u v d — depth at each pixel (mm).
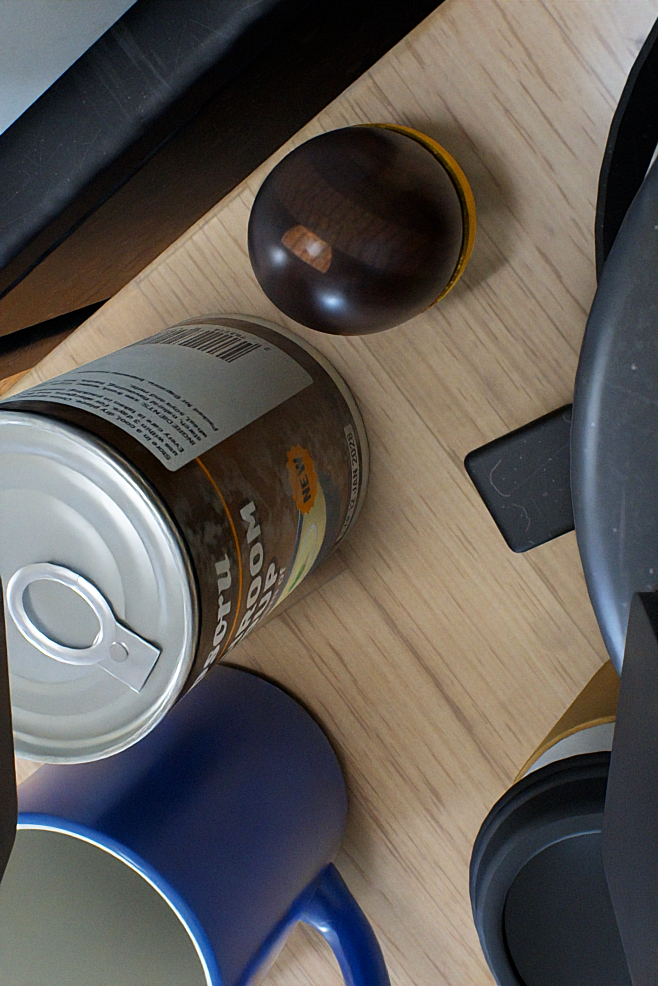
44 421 277
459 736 389
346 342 368
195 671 290
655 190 137
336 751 404
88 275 521
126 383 307
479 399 360
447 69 339
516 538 323
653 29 300
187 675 283
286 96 477
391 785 401
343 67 496
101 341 393
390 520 378
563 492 316
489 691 382
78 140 401
